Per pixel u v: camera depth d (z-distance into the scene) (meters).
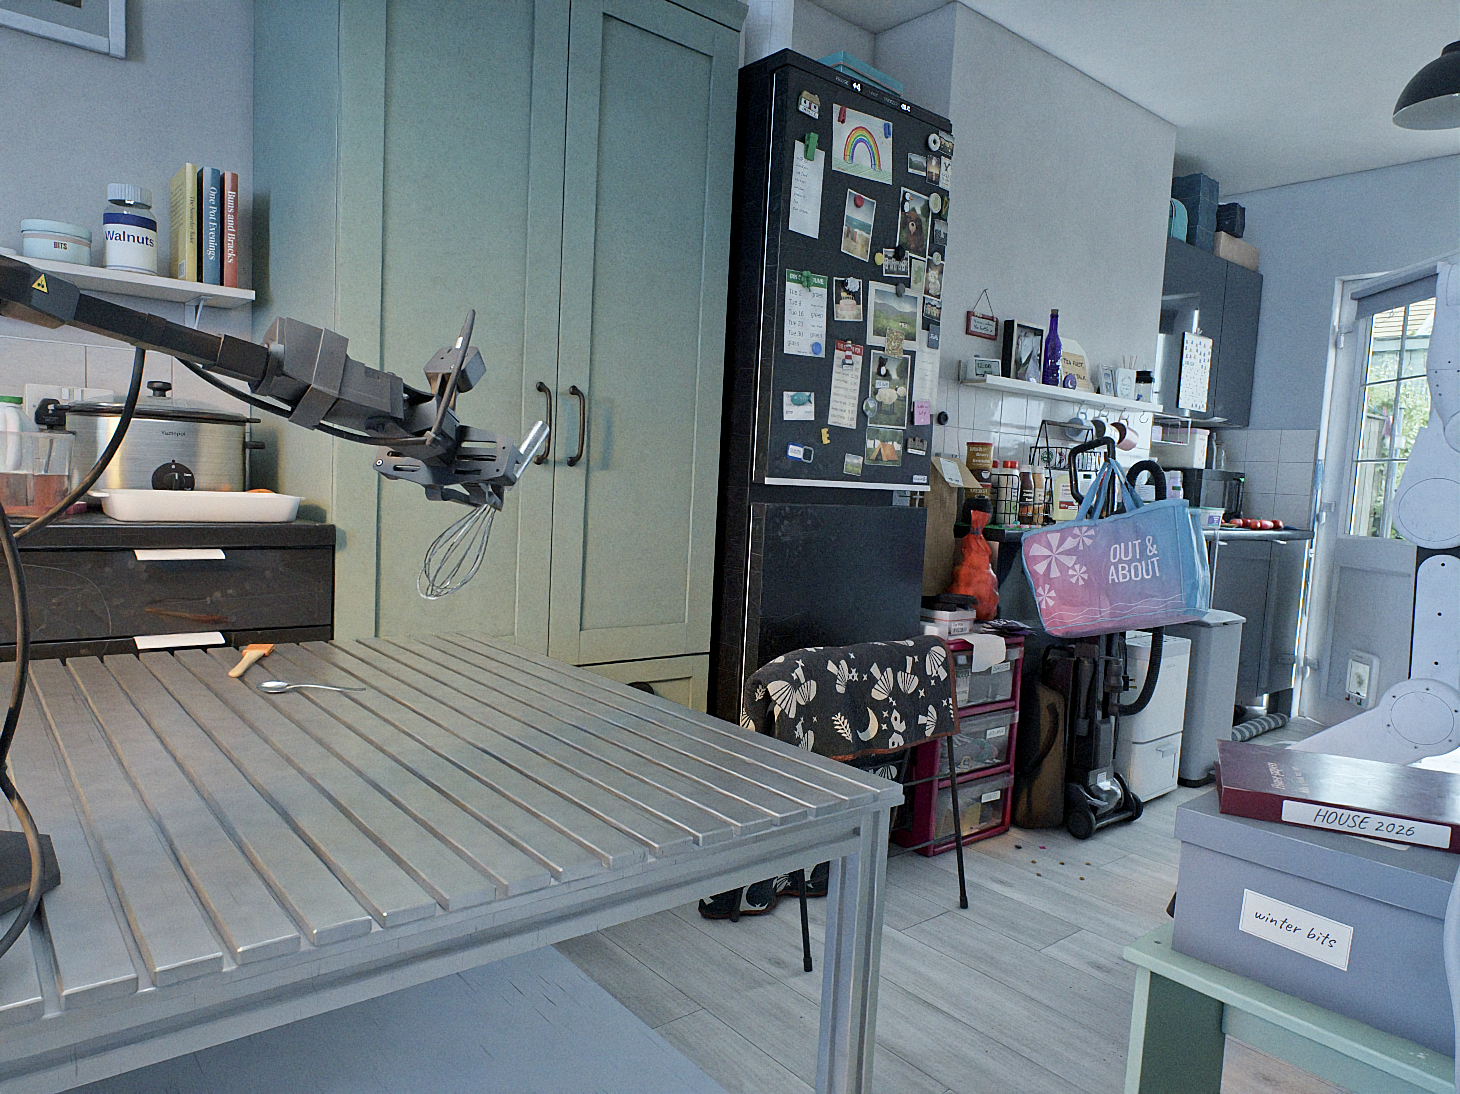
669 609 2.268
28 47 1.863
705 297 2.234
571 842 0.824
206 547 1.633
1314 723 4.589
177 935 0.633
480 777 0.988
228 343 0.756
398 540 1.838
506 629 2.002
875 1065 1.722
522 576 2.004
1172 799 3.325
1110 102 3.662
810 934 2.205
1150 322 4.016
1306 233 4.594
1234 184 4.690
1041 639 3.196
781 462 2.277
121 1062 0.593
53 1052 0.578
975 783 3.071
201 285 1.914
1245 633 4.235
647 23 2.064
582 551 2.091
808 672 2.078
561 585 2.066
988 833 2.862
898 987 1.992
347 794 0.914
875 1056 1.749
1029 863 2.690
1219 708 3.523
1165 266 4.109
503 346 1.935
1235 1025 1.323
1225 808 1.151
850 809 0.980
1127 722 3.164
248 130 2.119
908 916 2.322
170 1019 0.617
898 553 2.581
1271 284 4.717
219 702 1.223
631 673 2.206
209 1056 1.278
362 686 1.347
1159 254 4.008
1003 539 2.976
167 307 2.054
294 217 1.902
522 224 1.935
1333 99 3.651
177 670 1.387
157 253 2.033
